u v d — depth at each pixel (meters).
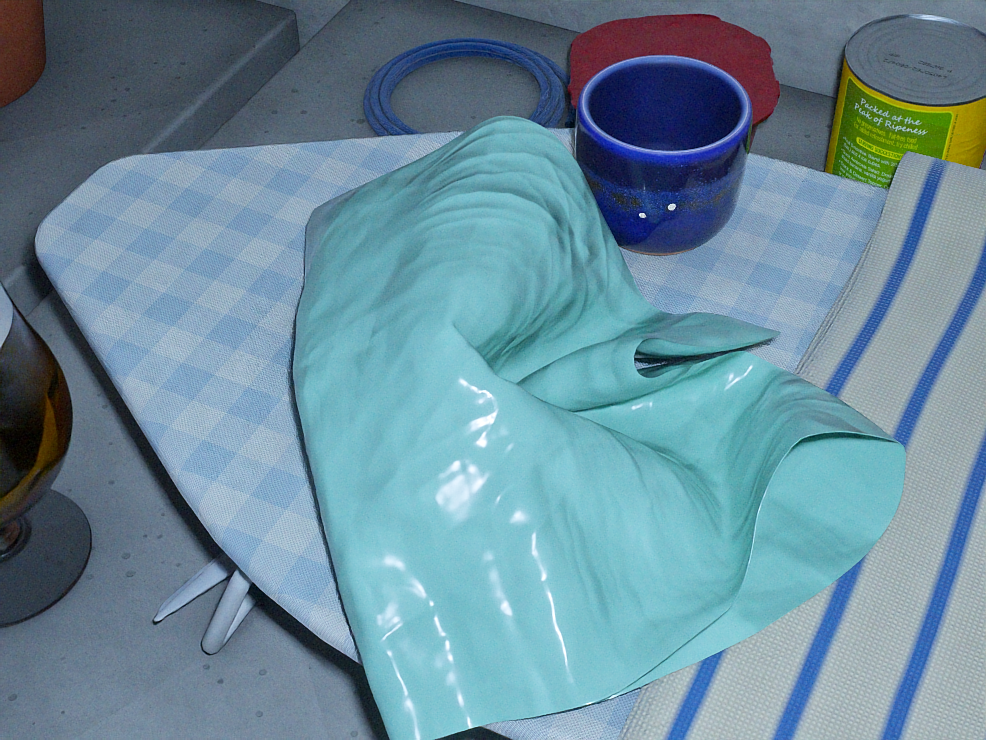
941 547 0.506
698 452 0.543
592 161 0.593
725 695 0.466
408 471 0.474
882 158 0.728
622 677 0.460
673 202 0.588
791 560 0.499
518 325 0.525
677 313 0.598
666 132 0.642
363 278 0.530
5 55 0.925
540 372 0.538
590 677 0.460
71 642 0.619
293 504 0.533
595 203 0.578
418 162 0.584
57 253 0.630
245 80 0.994
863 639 0.480
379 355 0.492
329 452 0.491
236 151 0.678
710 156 0.577
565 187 0.556
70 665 0.611
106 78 0.972
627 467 0.494
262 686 0.602
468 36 0.927
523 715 0.465
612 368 0.508
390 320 0.498
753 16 0.881
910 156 0.638
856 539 0.502
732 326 0.545
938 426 0.544
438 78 0.896
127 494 0.674
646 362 0.579
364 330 0.505
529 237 0.527
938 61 0.723
